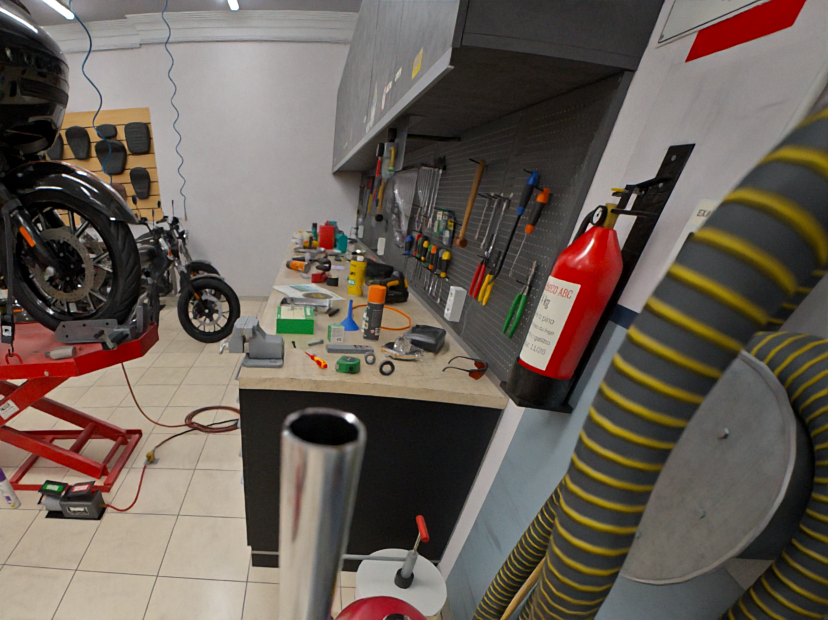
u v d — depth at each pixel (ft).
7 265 4.908
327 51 10.843
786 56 1.210
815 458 1.008
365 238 12.417
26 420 9.059
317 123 12.339
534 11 1.793
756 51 1.309
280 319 4.657
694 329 0.625
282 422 4.123
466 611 4.610
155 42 10.746
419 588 4.137
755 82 1.329
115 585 5.548
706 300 0.595
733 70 1.408
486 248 3.839
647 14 1.733
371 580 4.205
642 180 1.968
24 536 6.201
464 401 3.782
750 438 1.024
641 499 0.859
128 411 9.255
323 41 10.622
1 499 6.881
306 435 0.696
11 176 4.117
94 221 4.550
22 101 3.447
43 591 5.422
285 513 0.717
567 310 2.265
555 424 2.978
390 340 4.778
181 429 8.606
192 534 6.302
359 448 0.606
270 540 5.435
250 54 10.990
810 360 0.987
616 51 1.865
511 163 3.304
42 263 4.767
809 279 1.104
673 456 1.305
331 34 10.508
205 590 5.538
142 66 11.468
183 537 6.252
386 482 4.612
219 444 8.167
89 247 14.295
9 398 5.807
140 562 5.866
